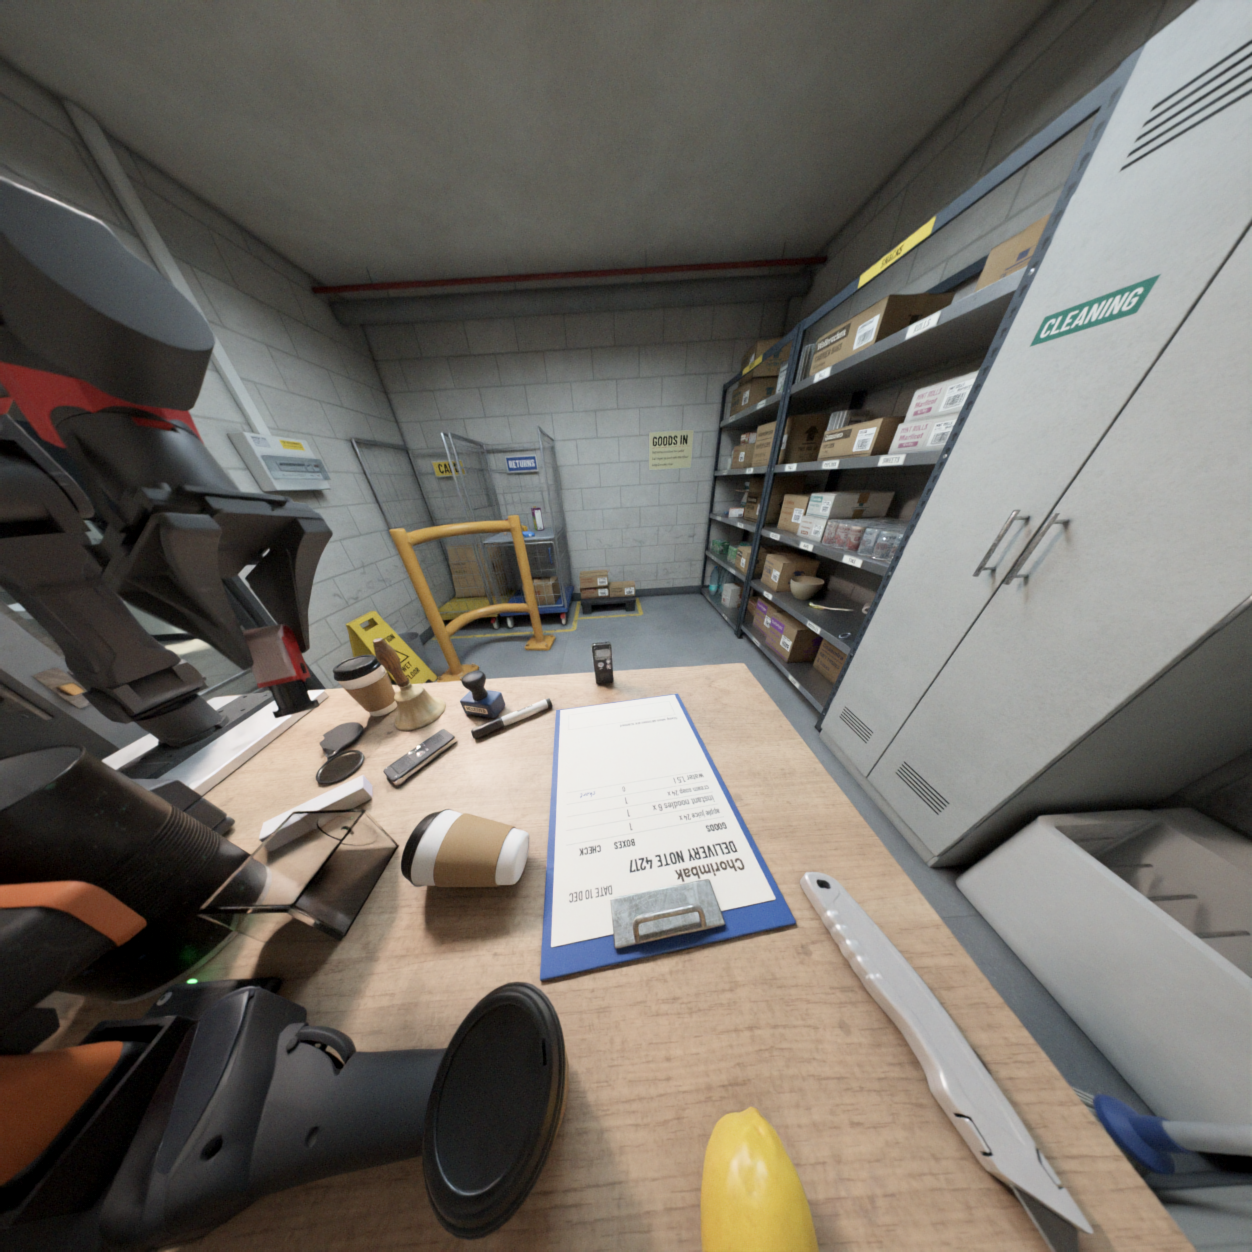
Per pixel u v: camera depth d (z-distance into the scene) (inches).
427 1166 4.60
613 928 9.72
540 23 34.55
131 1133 6.69
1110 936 25.40
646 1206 6.12
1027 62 37.89
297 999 8.93
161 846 8.81
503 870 10.31
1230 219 18.04
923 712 38.02
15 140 35.23
